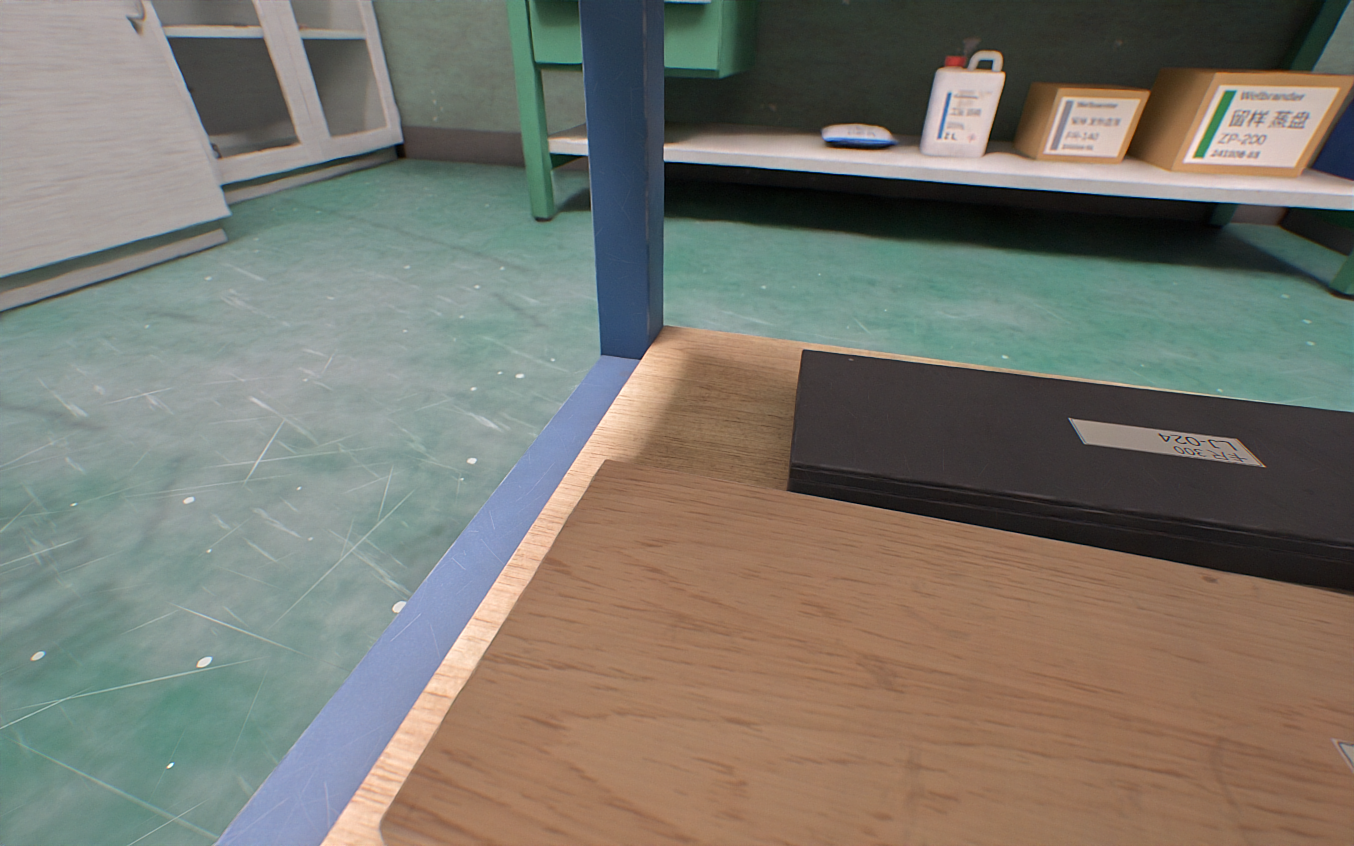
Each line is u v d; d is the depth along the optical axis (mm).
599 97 438
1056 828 179
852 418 384
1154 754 199
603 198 479
